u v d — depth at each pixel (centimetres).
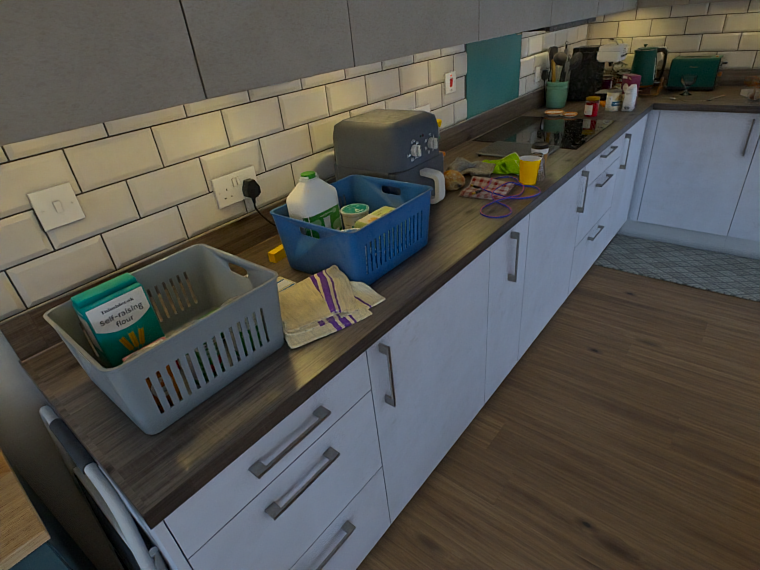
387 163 135.6
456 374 145.7
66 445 84.6
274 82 89.3
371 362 104.8
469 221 141.9
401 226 123.9
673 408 182.9
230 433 76.4
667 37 291.2
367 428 111.3
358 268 108.0
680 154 266.6
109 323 84.4
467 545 144.5
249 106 128.7
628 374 201.7
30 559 73.7
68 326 87.8
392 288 111.8
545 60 275.2
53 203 96.8
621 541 140.5
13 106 59.3
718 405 181.7
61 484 115.9
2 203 90.9
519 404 193.3
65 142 96.7
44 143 93.7
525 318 186.4
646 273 269.8
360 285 109.3
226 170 128.2
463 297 134.3
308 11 90.9
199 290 107.8
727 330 220.0
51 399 88.4
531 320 193.7
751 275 257.5
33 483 110.5
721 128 248.4
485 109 234.1
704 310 235.3
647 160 279.3
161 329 92.8
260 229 141.8
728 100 249.7
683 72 278.8
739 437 167.9
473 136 229.5
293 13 88.4
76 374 94.6
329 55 98.1
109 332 84.8
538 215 165.8
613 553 137.8
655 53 281.6
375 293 109.4
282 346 95.9
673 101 260.2
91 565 119.5
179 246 122.3
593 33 316.4
